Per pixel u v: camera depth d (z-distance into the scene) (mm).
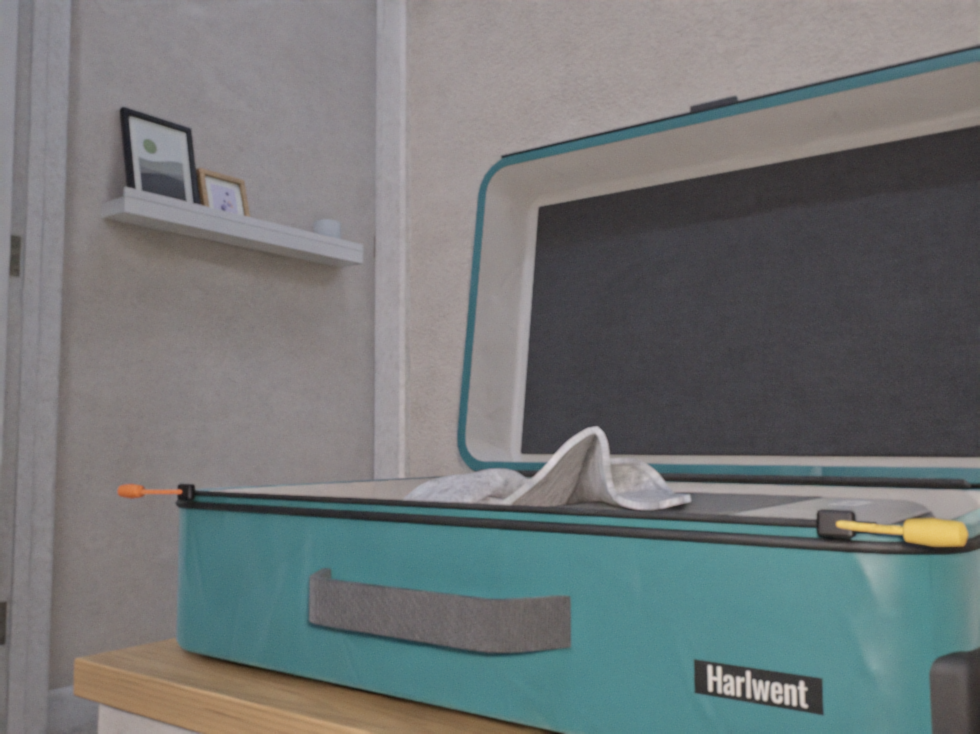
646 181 1028
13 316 1952
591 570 474
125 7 2297
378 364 1270
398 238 1254
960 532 349
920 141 850
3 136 1914
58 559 2085
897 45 898
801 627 410
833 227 882
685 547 445
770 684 416
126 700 650
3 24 1927
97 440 2176
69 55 2170
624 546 464
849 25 927
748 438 889
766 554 421
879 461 822
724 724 428
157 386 2313
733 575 430
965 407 782
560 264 1065
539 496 611
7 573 1914
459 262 1208
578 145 985
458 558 526
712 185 969
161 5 2382
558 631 475
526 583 498
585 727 471
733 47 999
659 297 978
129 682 649
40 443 1984
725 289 935
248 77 2601
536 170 1045
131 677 648
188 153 2394
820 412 853
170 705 620
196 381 2407
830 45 937
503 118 1180
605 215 1041
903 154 857
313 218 2775
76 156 2171
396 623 503
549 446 1022
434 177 1244
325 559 590
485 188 1051
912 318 822
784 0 969
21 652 1918
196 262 2427
